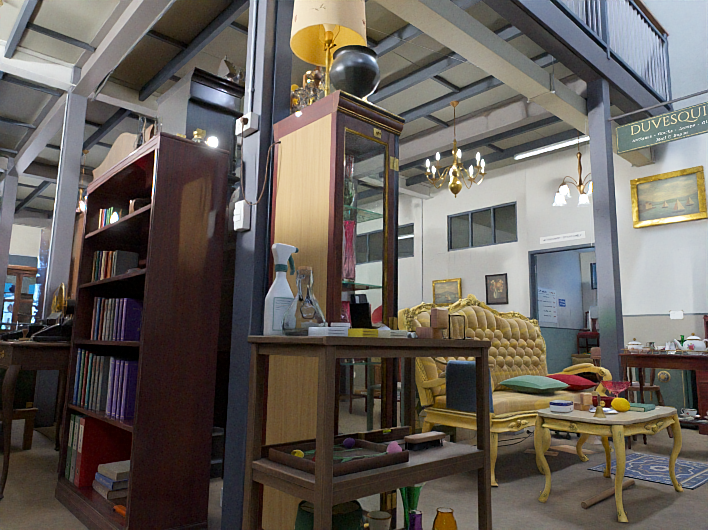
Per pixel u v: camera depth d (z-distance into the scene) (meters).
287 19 2.302
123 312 2.329
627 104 5.326
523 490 2.836
